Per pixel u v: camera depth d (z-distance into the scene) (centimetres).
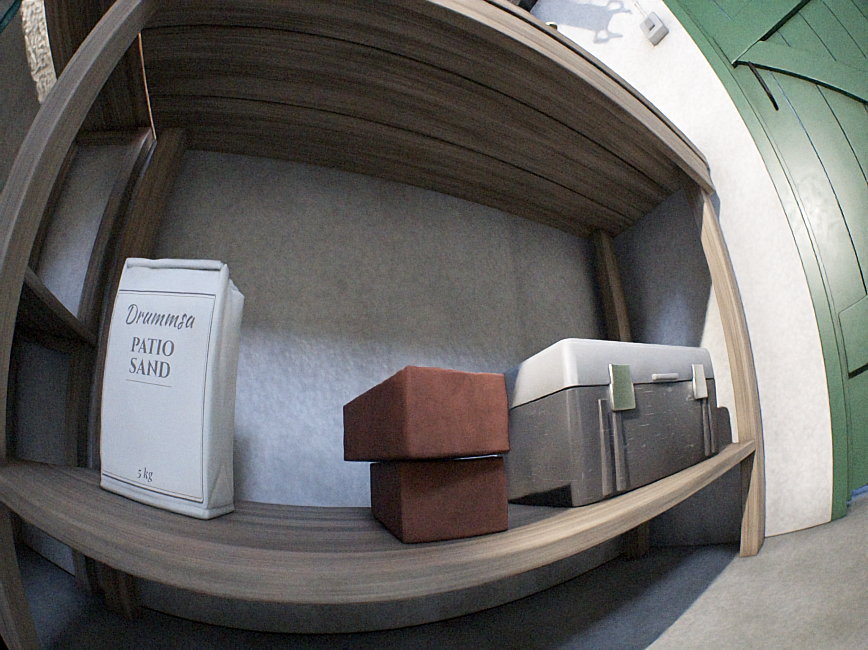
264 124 58.0
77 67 14.6
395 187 79.6
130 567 11.4
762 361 56.4
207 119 52.7
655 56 84.3
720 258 61.0
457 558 22.0
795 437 45.2
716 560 49.7
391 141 67.5
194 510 25.0
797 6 34.3
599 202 86.9
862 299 33.3
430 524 28.1
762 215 57.1
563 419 40.4
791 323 49.7
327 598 17.0
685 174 69.5
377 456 32.5
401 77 54.2
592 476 37.8
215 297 31.9
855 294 36.2
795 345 48.3
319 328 63.2
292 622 44.4
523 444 48.0
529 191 83.5
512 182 80.5
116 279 40.1
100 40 16.4
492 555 22.4
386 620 51.5
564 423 40.2
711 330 70.8
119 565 10.9
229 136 58.2
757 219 58.5
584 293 97.3
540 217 93.0
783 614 19.7
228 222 60.0
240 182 63.2
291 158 67.5
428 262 77.5
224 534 22.2
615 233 99.9
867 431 29.0
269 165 67.2
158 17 29.9
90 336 37.5
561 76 46.1
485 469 31.3
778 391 51.4
